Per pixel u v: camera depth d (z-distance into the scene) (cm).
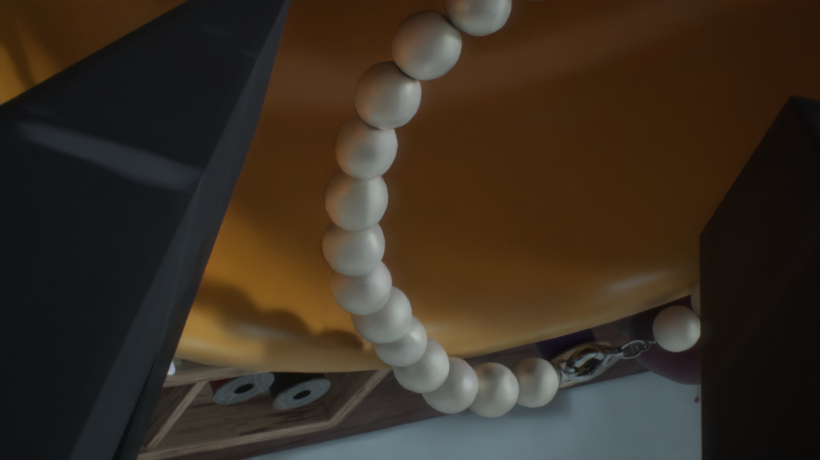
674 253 16.5
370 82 11.5
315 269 14.4
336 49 15.8
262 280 13.6
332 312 14.2
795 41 17.3
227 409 47.7
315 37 15.7
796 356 6.0
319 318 14.0
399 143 16.1
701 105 17.2
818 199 6.1
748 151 17.0
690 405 69.3
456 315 15.3
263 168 14.6
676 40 17.5
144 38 5.3
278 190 14.6
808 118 6.4
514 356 57.6
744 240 6.7
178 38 5.4
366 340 13.7
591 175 16.8
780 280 6.3
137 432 5.7
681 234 16.6
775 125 6.6
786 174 6.4
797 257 6.2
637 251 16.5
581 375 16.4
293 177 14.9
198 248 5.7
